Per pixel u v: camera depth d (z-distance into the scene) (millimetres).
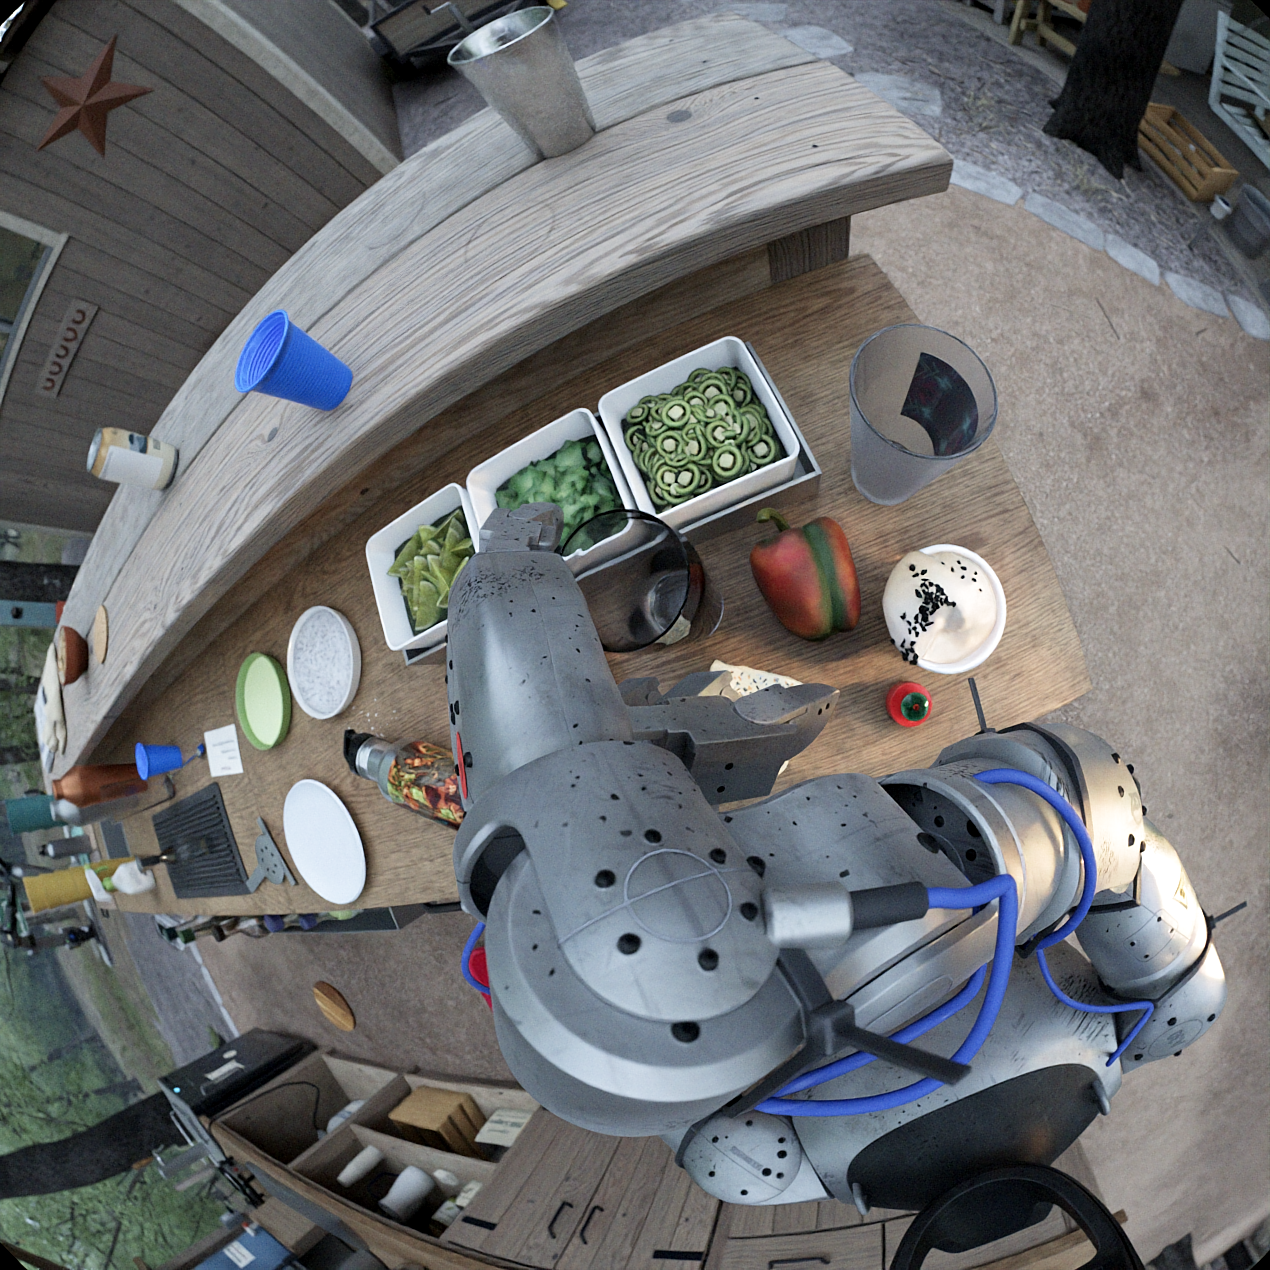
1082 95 647
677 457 360
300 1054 1750
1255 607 795
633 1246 597
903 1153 151
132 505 517
